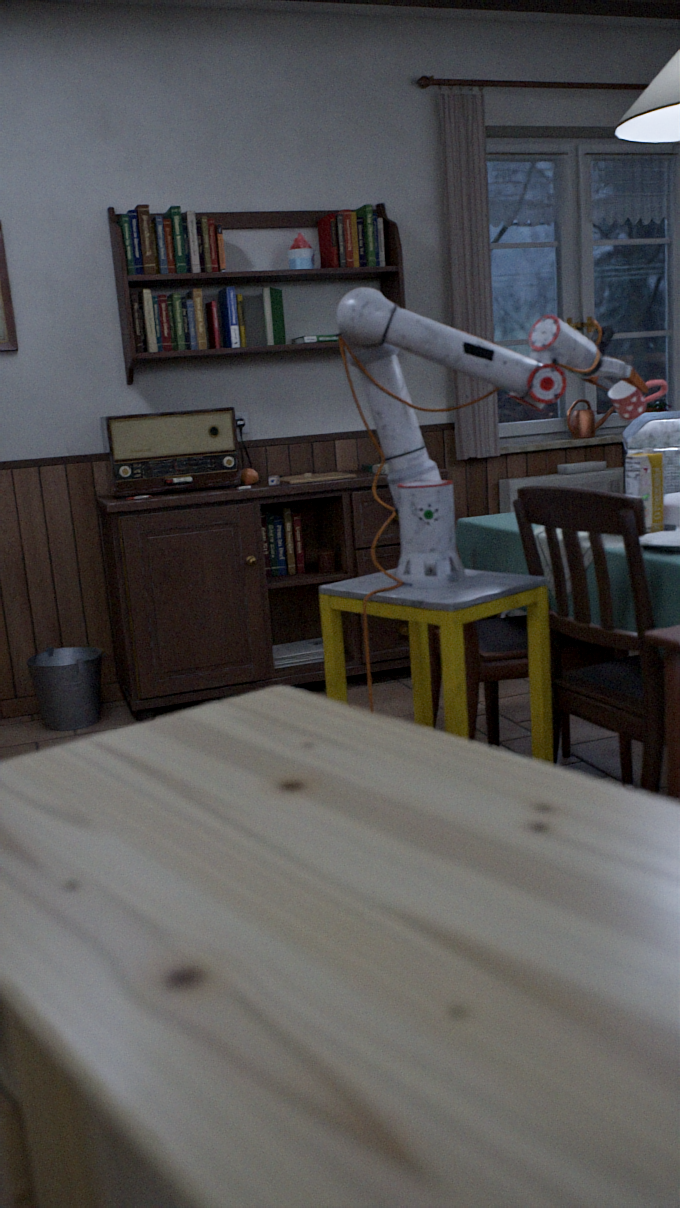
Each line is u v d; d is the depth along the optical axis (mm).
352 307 2076
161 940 781
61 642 3970
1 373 3738
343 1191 520
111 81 3688
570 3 3612
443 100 4000
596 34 4250
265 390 4061
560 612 2206
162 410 3946
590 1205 500
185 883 872
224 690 3802
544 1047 621
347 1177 530
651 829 908
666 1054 607
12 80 3586
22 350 3748
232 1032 660
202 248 3748
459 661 1993
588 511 2002
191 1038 657
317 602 4263
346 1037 646
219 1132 570
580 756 3099
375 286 4132
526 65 4176
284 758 1161
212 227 3742
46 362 3781
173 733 1281
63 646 3974
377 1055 626
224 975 727
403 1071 609
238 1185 530
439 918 783
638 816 937
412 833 937
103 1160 951
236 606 3749
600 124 4325
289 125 3915
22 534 3853
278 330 3913
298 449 4140
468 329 4197
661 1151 531
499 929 760
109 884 881
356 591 2156
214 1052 641
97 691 3789
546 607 2161
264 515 3897
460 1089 590
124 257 3611
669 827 910
